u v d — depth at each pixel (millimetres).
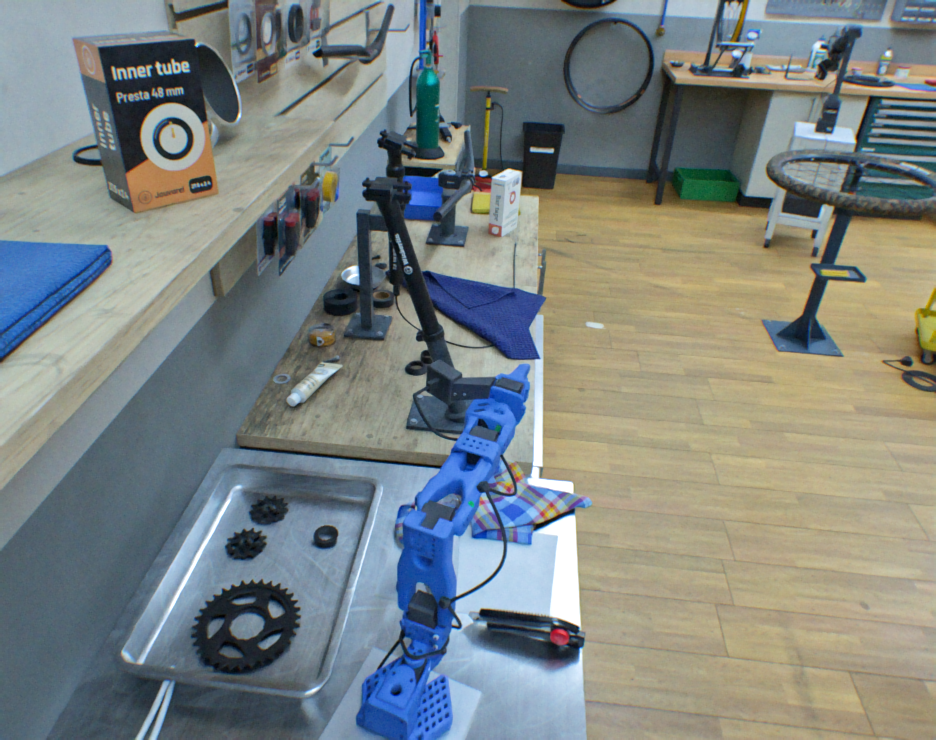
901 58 4777
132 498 910
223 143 739
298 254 1518
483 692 834
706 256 4198
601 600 2046
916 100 4422
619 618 1995
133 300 442
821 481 2523
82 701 807
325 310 1627
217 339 1133
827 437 2743
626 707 1770
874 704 1802
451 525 703
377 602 937
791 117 4548
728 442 2694
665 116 5143
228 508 1067
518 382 892
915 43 4721
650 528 2296
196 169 587
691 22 4797
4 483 327
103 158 569
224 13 1013
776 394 2983
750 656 1907
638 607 2030
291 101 1333
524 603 944
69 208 569
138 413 906
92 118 554
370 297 1519
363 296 1519
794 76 4623
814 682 1848
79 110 733
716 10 4410
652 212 4801
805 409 2898
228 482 1090
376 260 1880
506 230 2062
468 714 795
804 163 4693
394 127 2500
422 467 1168
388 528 1050
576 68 5033
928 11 4491
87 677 832
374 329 1554
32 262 455
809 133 4011
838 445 2703
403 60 2561
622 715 1752
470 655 875
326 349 1491
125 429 878
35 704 748
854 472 2572
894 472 2580
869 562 2207
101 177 635
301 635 886
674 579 2121
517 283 1794
